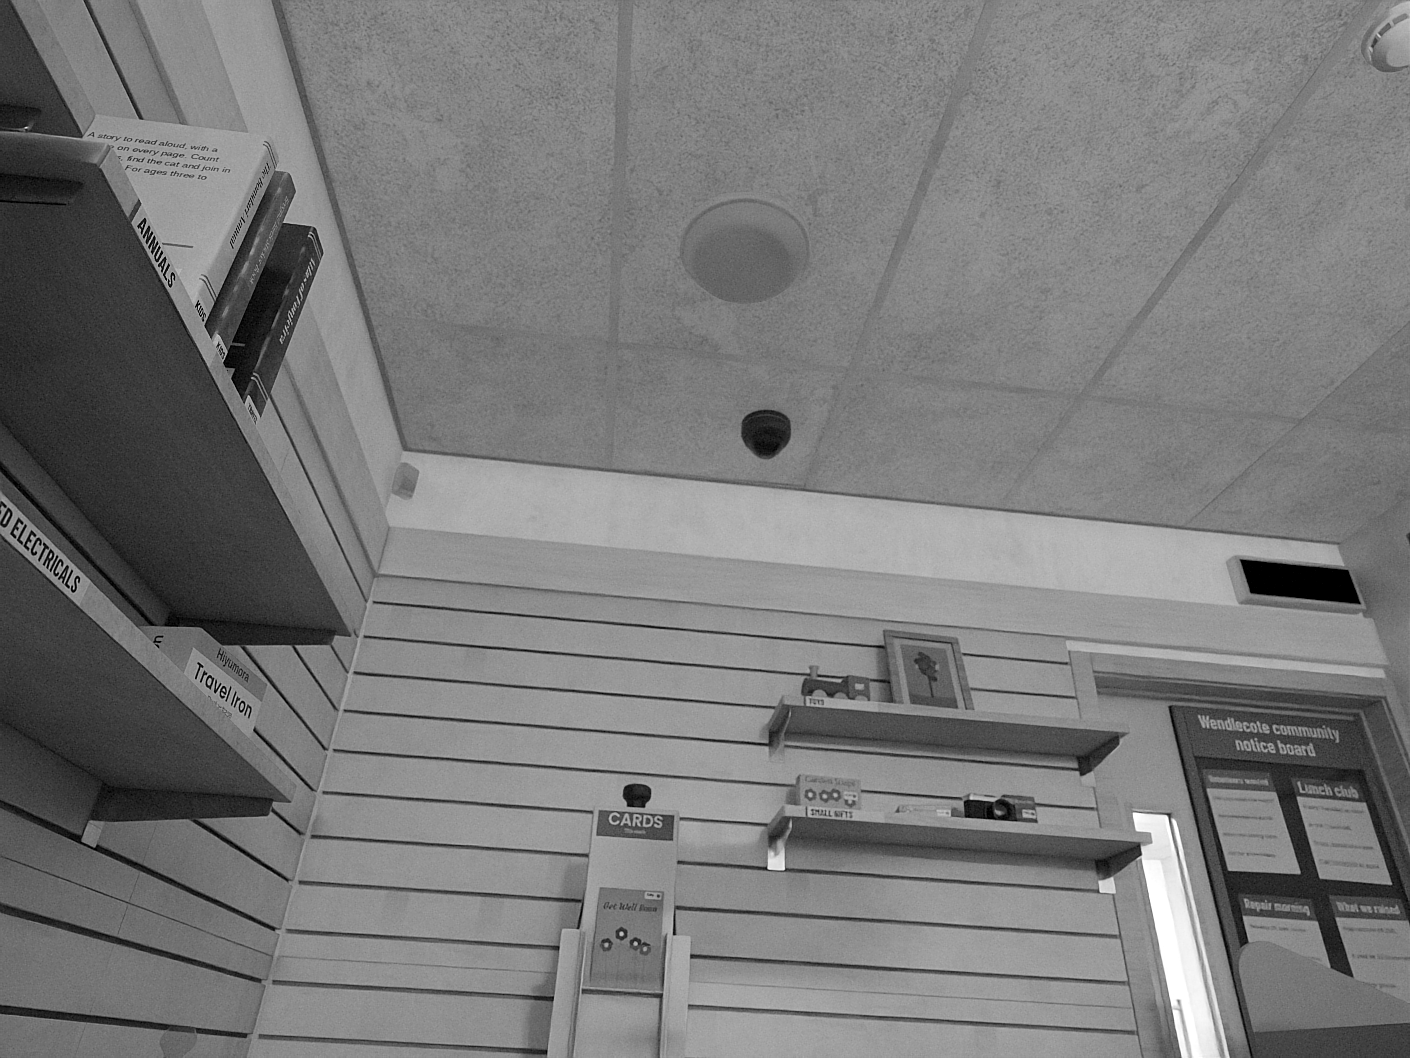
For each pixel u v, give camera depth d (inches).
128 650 32.00
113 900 50.17
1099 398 90.07
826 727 88.44
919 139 66.57
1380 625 103.86
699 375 90.16
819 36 60.29
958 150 67.15
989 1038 78.16
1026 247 74.58
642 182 70.84
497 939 77.89
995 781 90.21
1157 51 60.25
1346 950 89.71
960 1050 77.43
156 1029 57.56
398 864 80.11
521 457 103.49
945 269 76.94
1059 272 76.70
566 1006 62.46
